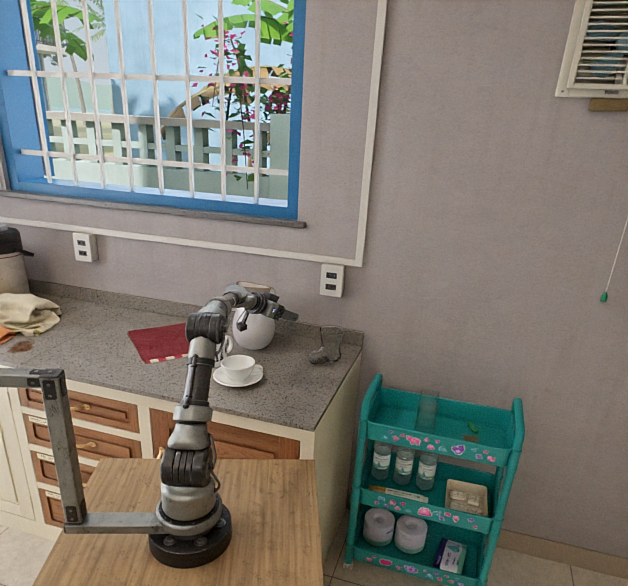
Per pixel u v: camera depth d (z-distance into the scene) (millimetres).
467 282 1657
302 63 1583
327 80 1560
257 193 1807
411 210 1626
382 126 1561
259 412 1404
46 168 2031
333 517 1896
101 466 1329
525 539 1937
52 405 923
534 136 1451
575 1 1315
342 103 1571
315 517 1193
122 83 1807
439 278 1679
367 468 1842
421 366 1813
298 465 1367
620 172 1421
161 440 1561
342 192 1671
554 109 1413
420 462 1765
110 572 1028
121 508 1193
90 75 1832
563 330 1622
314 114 1608
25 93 2029
